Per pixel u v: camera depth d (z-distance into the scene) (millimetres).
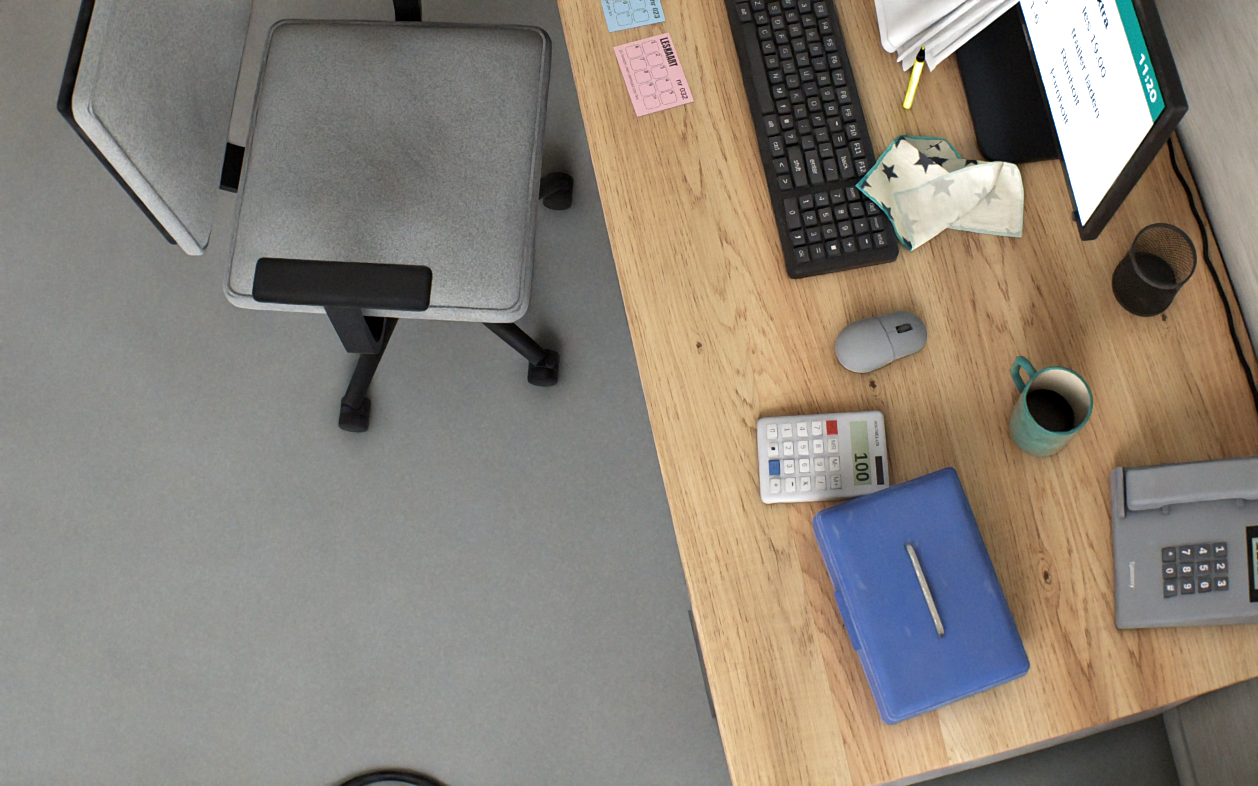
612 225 1965
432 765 2397
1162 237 1876
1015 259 1936
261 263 2030
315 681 2455
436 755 2404
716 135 2014
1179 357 1877
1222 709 2146
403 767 2396
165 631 2489
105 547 2548
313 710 2435
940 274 1930
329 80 2371
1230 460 1728
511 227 2272
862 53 2059
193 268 2757
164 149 1986
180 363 2684
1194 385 1861
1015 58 2039
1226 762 2150
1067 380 1793
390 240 2256
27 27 2977
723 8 2091
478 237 2261
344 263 2029
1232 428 1837
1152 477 1751
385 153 2322
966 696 1657
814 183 1960
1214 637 1731
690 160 2000
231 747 2408
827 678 1730
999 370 1877
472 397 2652
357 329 2154
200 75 2119
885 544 1711
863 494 1801
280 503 2579
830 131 1988
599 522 2560
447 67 2378
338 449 2617
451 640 2482
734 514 1813
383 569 2532
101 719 2425
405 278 2017
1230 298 1907
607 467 2598
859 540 1713
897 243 1948
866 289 1924
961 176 1961
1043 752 2381
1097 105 1728
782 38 2045
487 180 2303
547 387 2657
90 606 2505
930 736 1699
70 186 2830
